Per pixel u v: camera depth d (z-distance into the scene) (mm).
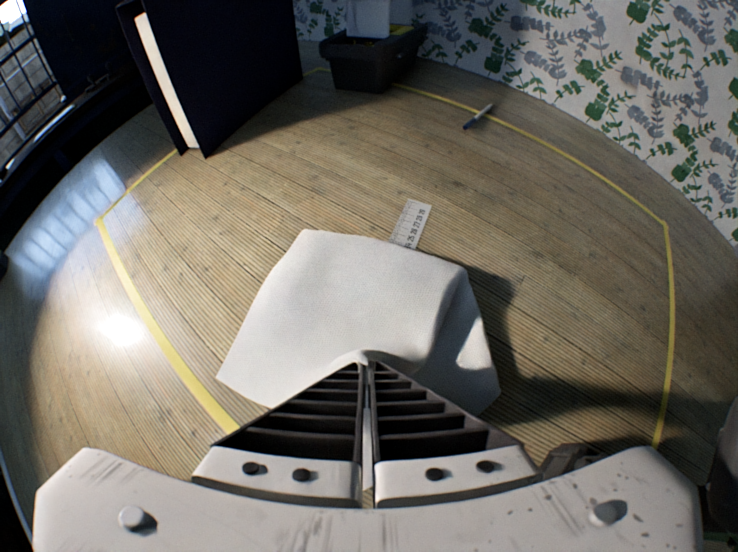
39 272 257
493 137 391
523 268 267
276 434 68
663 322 230
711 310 234
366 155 353
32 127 1143
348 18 372
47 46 286
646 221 319
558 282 259
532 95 514
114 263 266
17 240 303
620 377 203
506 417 195
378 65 396
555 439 182
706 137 258
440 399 94
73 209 331
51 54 326
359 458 59
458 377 211
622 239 295
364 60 383
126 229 295
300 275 237
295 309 227
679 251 291
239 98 371
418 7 483
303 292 230
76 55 435
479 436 70
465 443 70
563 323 236
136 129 464
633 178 378
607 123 434
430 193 317
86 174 390
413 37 426
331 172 335
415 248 277
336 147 363
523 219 302
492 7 395
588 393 199
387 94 457
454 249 277
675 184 388
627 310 241
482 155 362
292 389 189
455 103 447
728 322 219
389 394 102
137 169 369
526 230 293
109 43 534
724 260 289
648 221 319
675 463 141
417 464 56
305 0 590
